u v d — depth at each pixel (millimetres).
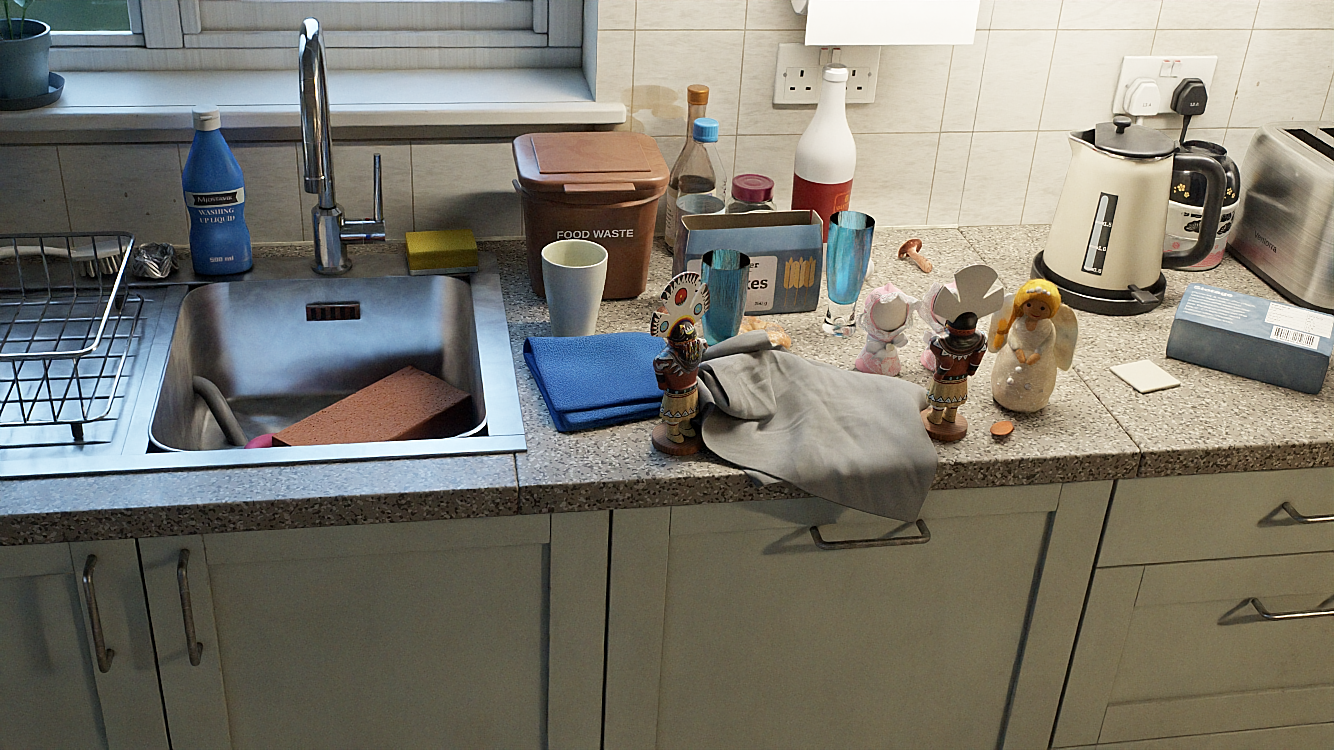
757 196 1960
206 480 1475
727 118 1989
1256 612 1844
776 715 1788
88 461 1487
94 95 1870
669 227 1985
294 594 1570
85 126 1820
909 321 1864
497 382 1669
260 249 1952
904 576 1710
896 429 1600
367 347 1932
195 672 1590
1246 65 2087
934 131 2053
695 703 1754
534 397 1651
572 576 1615
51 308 1780
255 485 1472
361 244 1894
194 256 1852
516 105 1918
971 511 1668
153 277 1844
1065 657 1815
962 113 2047
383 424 1760
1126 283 1899
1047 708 1856
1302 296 1942
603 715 1743
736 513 1611
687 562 1642
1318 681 1931
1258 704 1923
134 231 1922
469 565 1591
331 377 1943
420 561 1577
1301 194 1928
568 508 1518
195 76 1954
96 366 1665
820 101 1885
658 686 1720
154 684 1589
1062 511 1693
